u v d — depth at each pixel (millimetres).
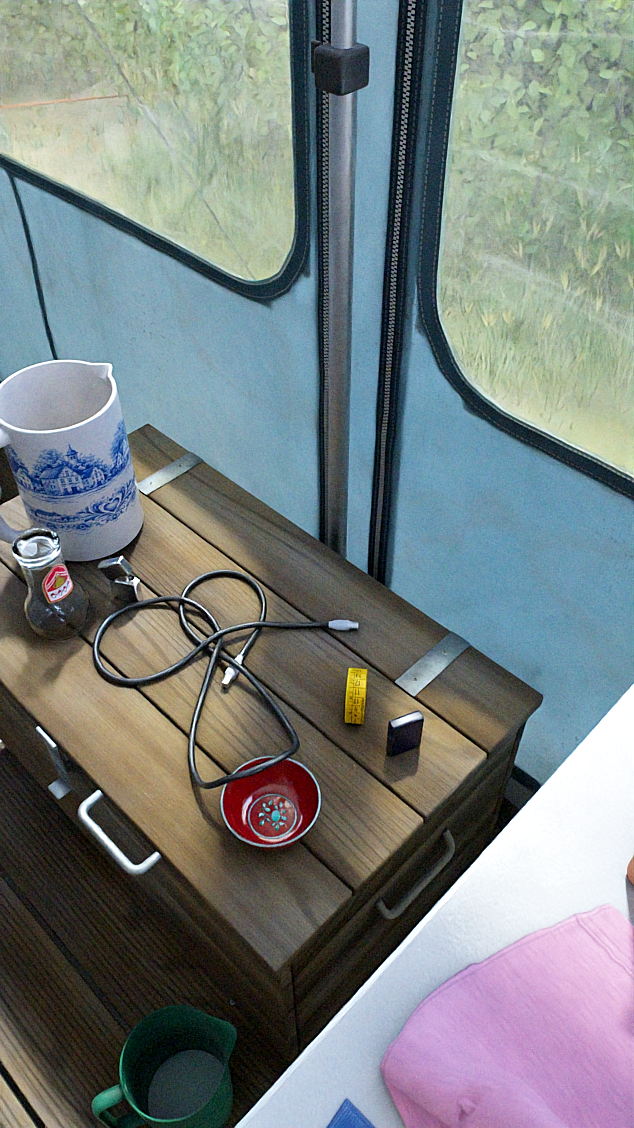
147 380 1450
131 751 960
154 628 1079
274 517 1214
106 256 1333
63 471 1035
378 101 807
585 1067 487
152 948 1243
